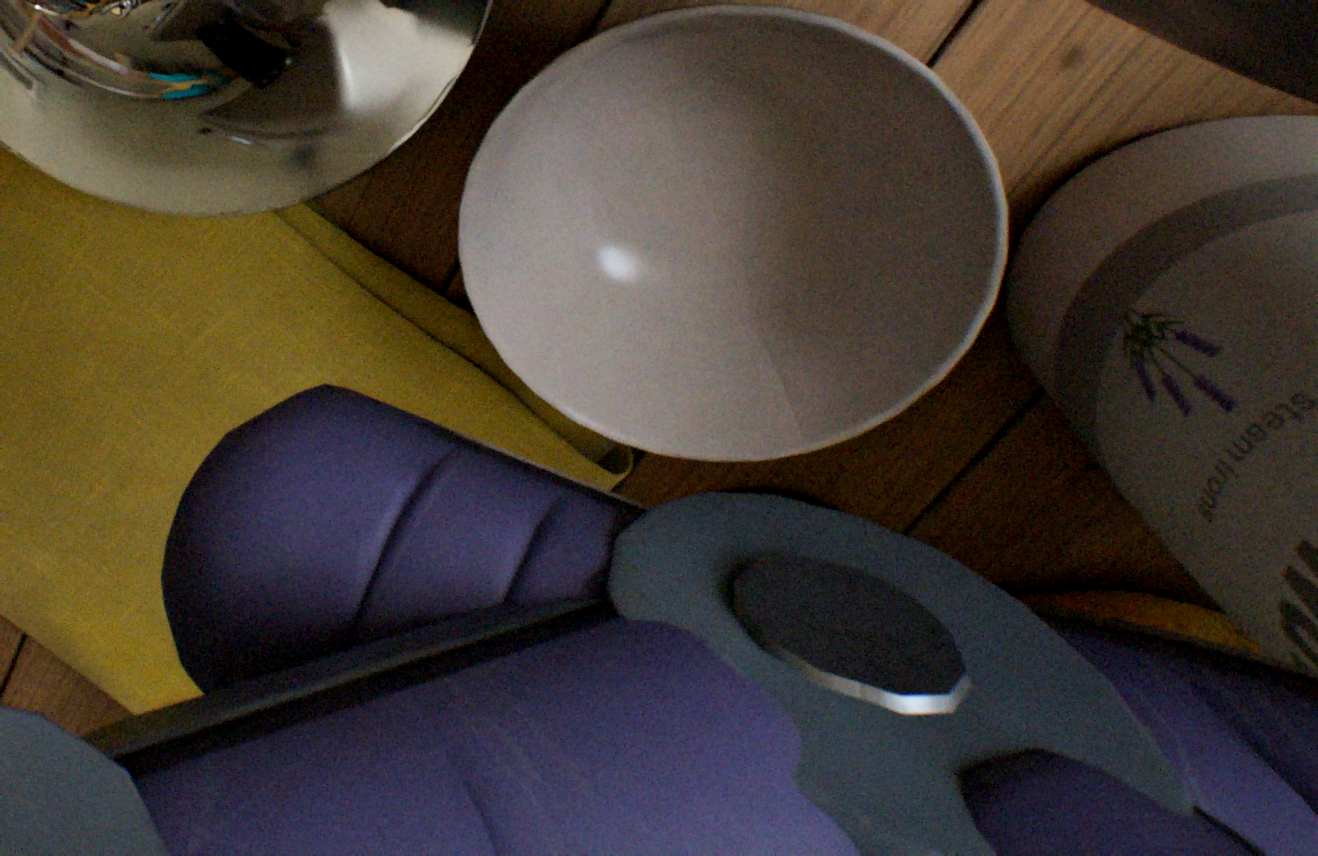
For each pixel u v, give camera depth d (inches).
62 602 12.83
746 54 8.33
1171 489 6.66
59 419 11.85
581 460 9.84
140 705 12.66
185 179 7.38
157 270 10.77
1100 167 8.30
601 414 8.28
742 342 8.74
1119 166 8.16
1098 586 10.01
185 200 7.46
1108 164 8.26
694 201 9.05
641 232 9.26
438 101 6.76
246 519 2.08
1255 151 7.59
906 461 9.94
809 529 1.99
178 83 6.69
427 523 1.98
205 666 2.08
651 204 9.15
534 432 10.10
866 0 8.45
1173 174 7.74
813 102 8.37
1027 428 9.56
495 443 10.39
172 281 10.78
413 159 9.85
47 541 12.64
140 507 12.10
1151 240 7.40
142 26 6.21
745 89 8.57
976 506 9.97
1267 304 6.49
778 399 8.24
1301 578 5.84
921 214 7.72
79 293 11.11
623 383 8.55
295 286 10.41
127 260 10.81
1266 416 6.13
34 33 6.78
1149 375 6.90
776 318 8.74
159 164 7.37
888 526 10.25
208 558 2.09
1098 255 7.75
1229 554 6.26
